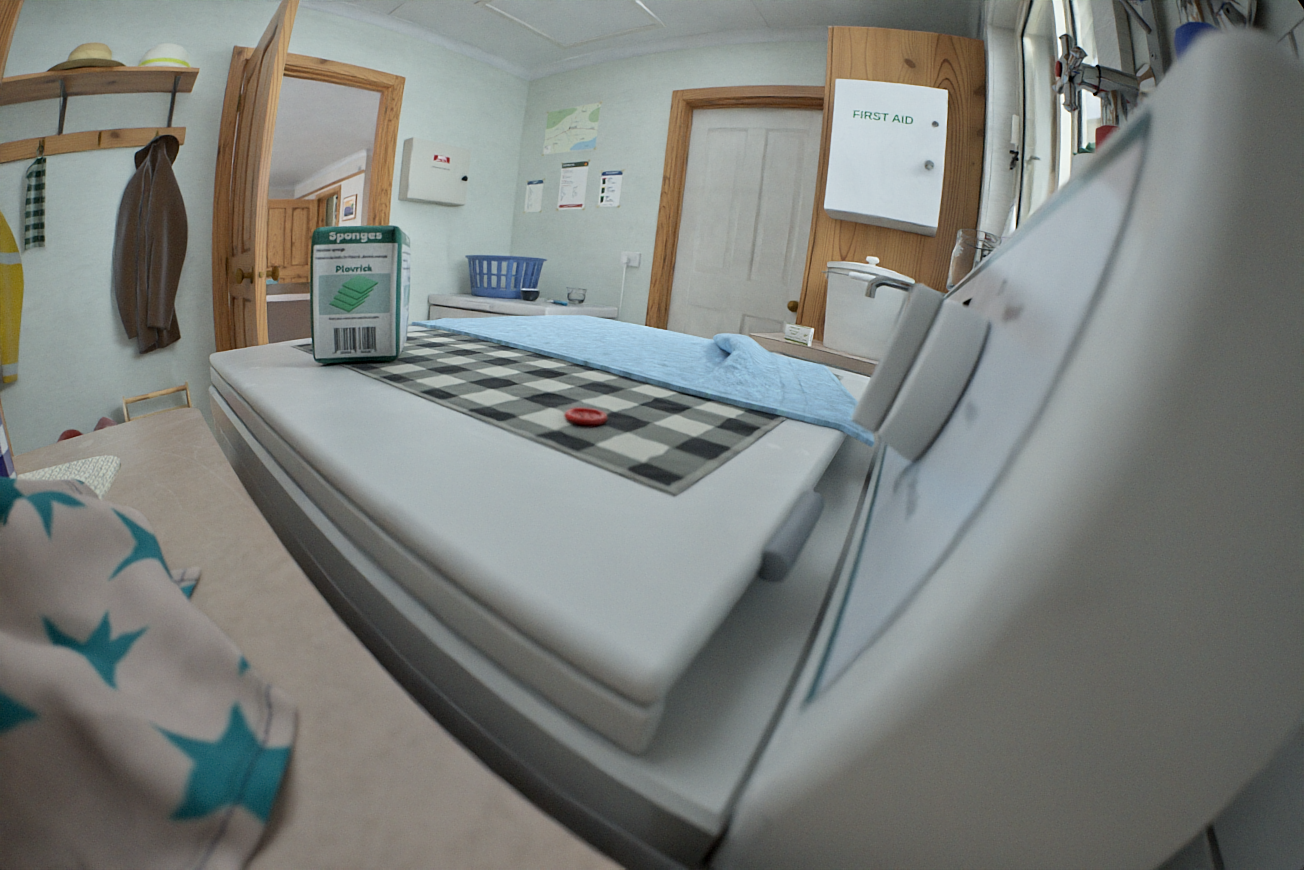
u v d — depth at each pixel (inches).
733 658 5.20
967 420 3.56
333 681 4.00
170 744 2.23
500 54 81.84
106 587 3.39
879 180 43.40
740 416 10.68
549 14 63.95
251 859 2.04
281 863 2.12
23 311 28.76
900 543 3.75
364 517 5.77
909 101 37.83
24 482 3.45
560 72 89.05
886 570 3.69
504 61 85.11
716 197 82.75
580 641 3.75
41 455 6.27
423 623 5.23
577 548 4.95
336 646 4.46
